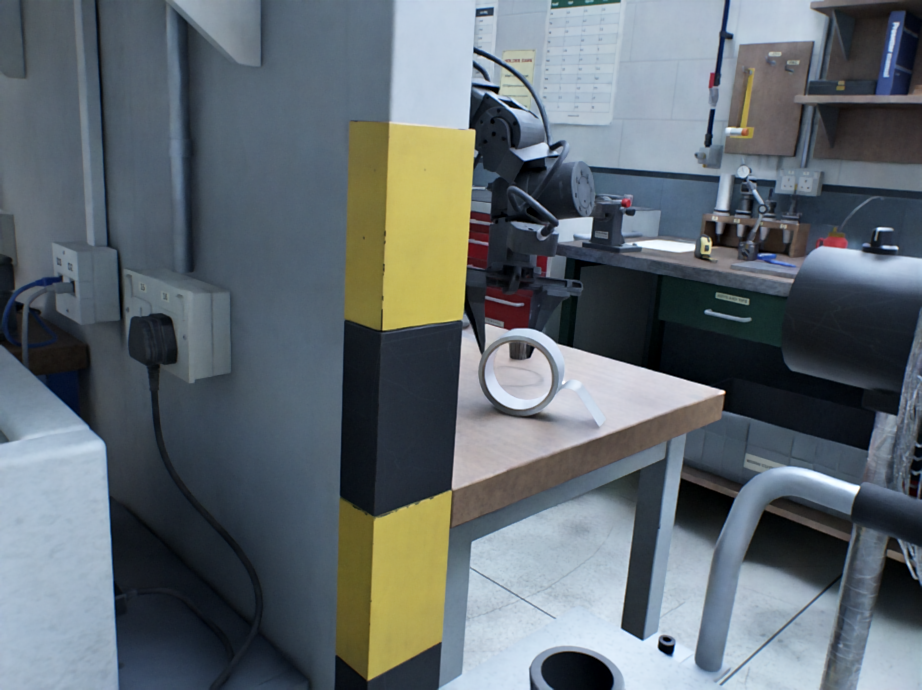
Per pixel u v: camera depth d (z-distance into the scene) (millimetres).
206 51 698
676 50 2971
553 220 737
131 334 718
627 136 3174
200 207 746
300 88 600
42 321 1068
